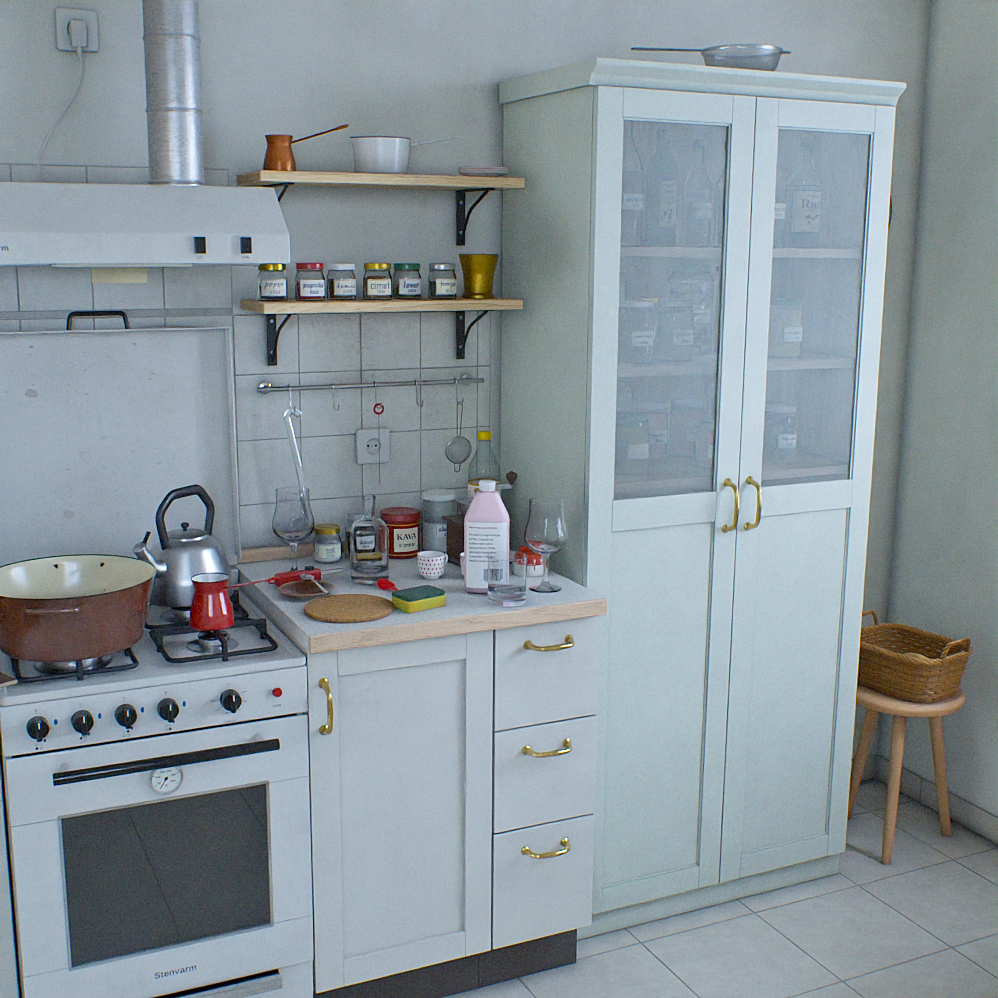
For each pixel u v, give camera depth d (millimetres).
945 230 3500
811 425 3002
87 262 2224
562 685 2673
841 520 3095
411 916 2630
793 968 2895
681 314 2790
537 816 2708
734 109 2741
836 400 3025
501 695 2614
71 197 2258
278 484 2936
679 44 3171
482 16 2939
